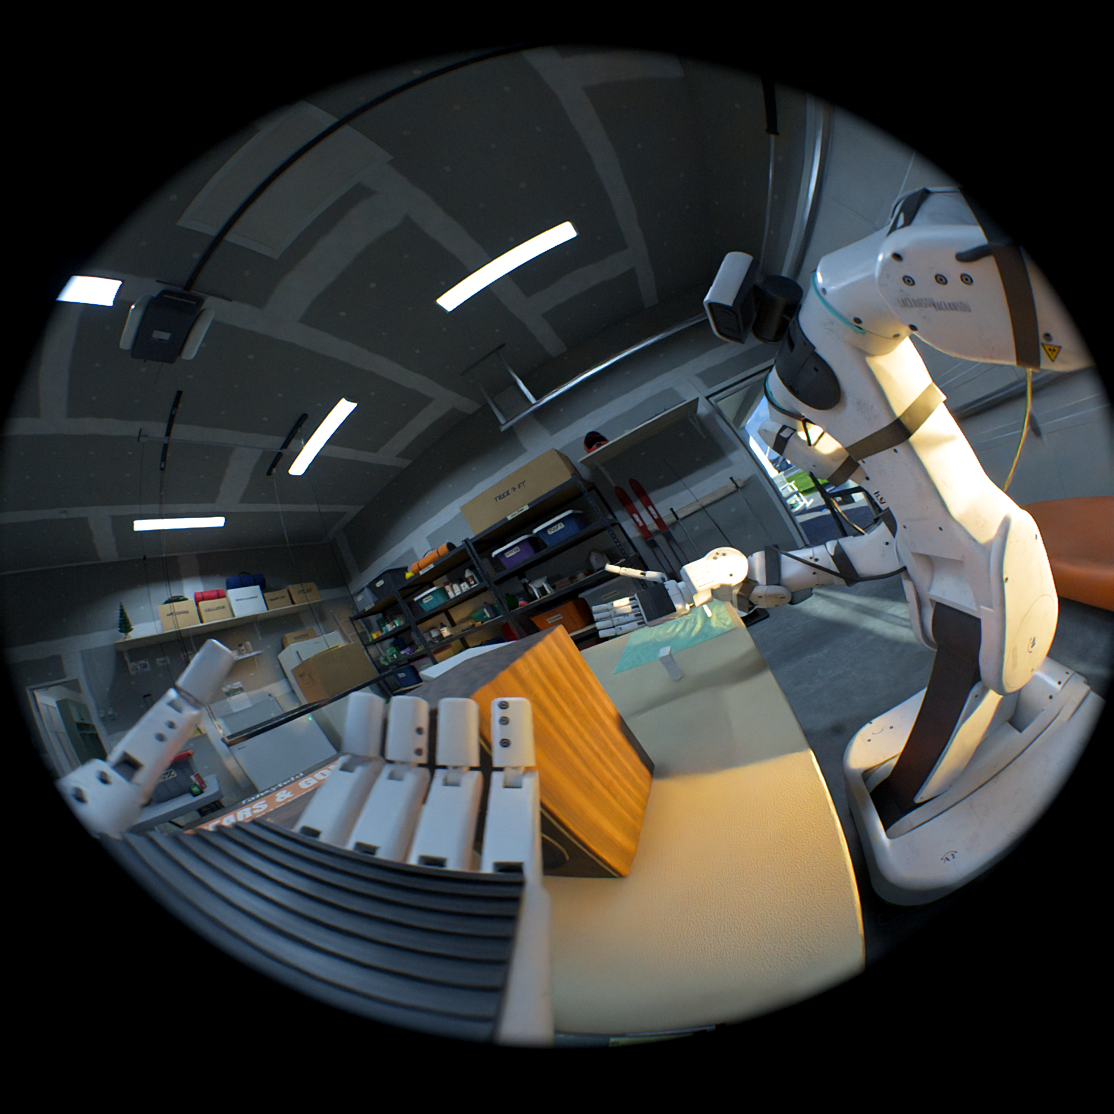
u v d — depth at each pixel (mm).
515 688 230
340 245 865
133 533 1365
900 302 72
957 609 192
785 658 1421
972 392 592
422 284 1500
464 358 2520
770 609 2181
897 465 205
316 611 3863
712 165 682
